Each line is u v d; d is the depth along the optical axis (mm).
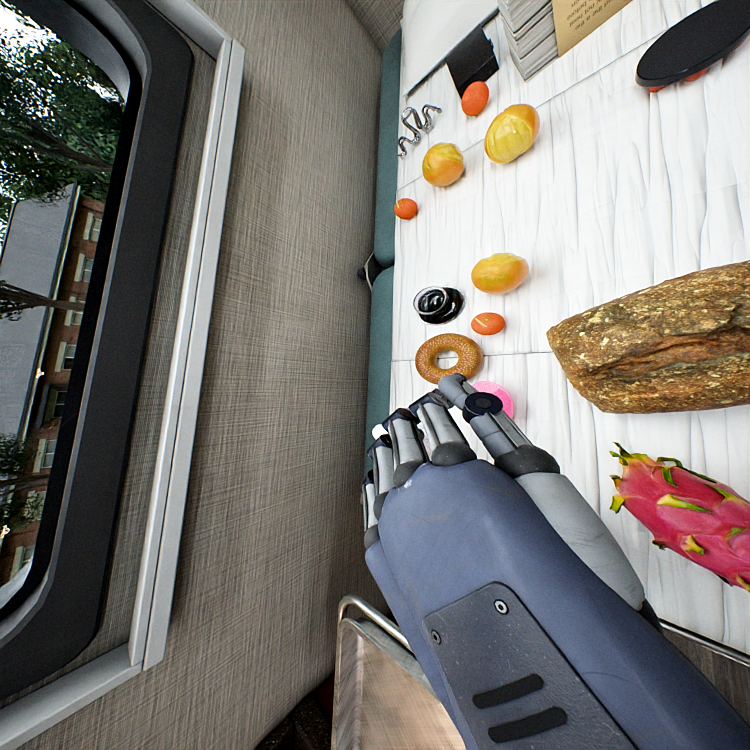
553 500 78
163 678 304
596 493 266
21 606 248
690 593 219
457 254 407
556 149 333
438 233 437
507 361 339
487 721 55
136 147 309
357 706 277
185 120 356
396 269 488
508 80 389
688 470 211
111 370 281
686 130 258
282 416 438
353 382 569
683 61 247
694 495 183
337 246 558
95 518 266
